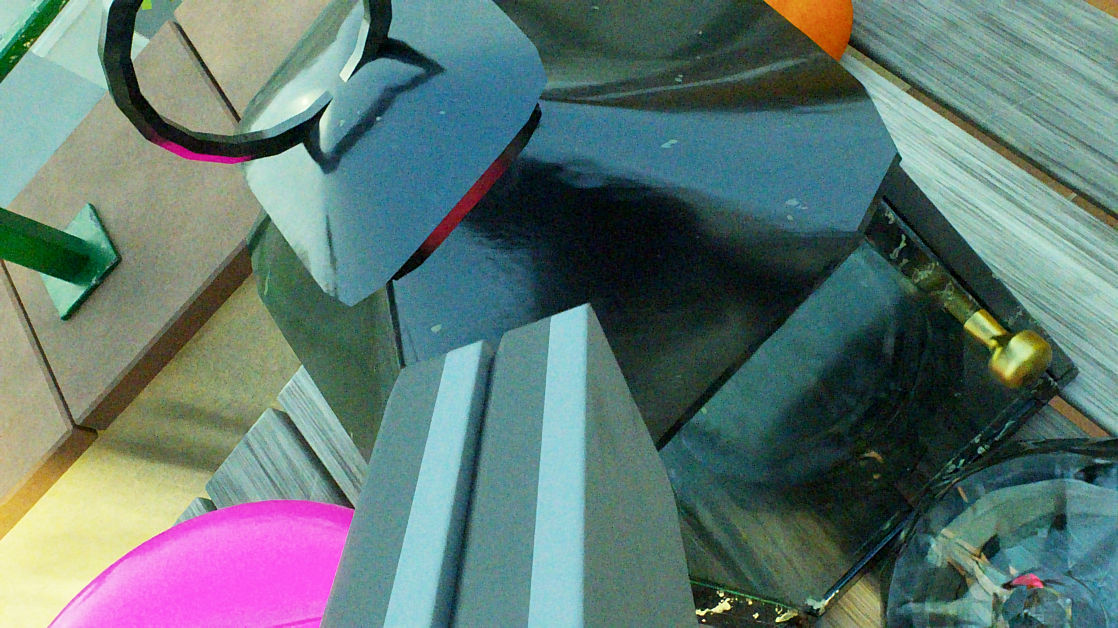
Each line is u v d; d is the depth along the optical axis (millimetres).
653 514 97
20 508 1049
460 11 288
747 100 297
